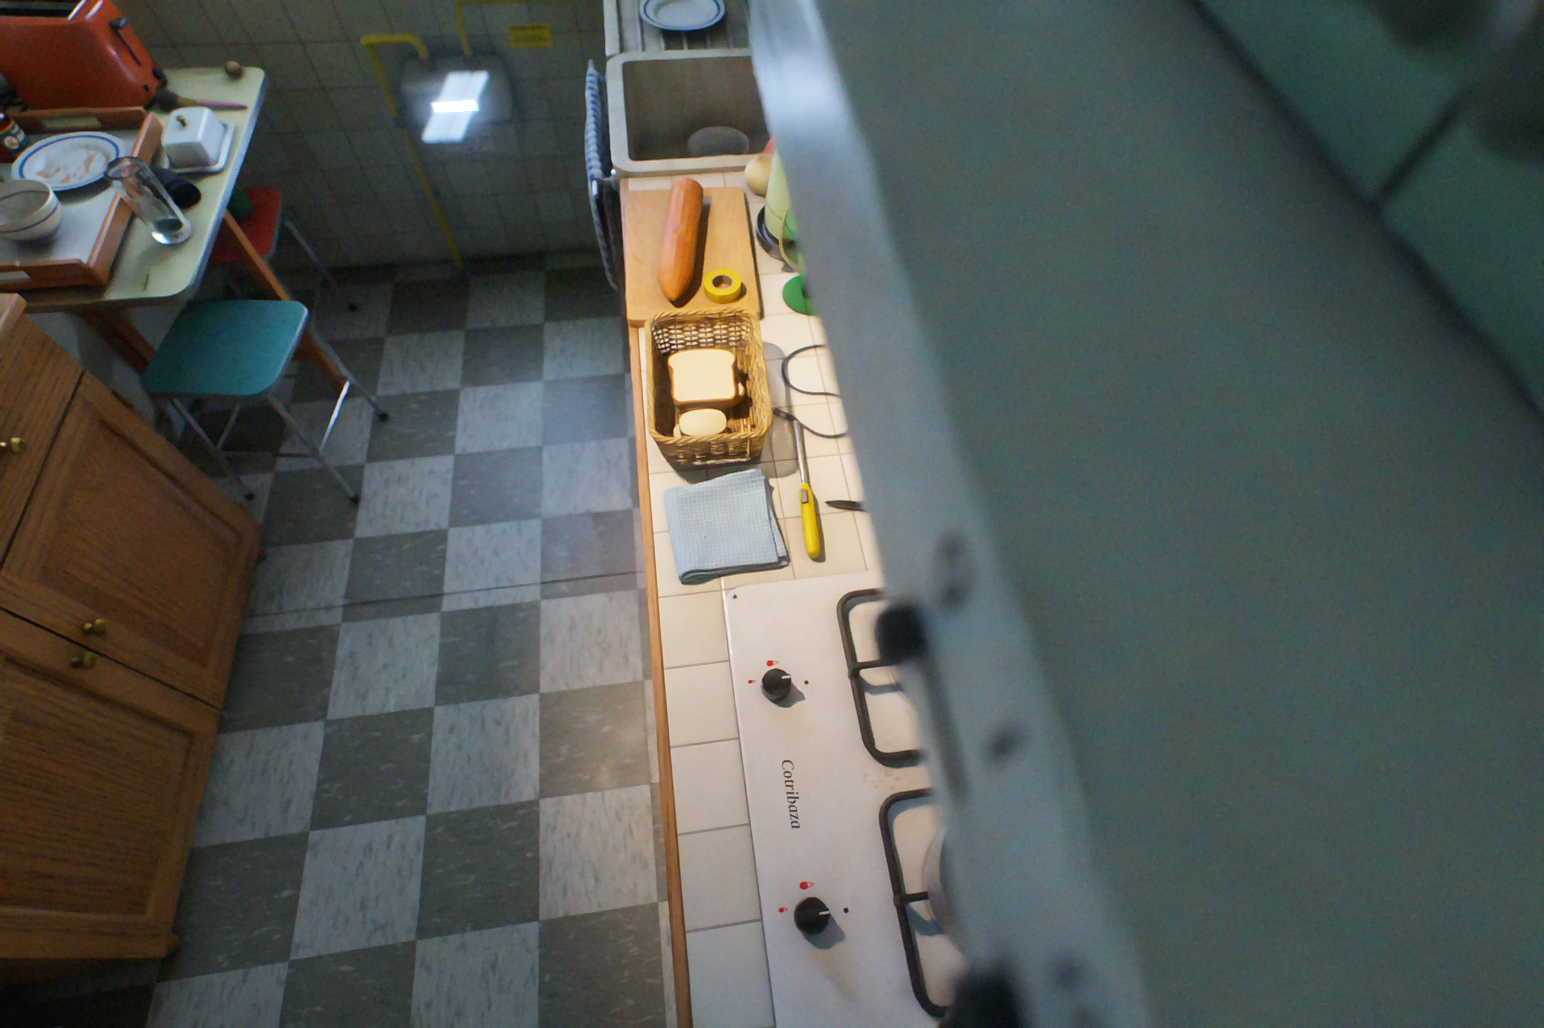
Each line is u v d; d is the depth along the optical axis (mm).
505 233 2518
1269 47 240
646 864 1631
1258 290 198
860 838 847
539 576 1974
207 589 1668
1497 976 118
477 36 1992
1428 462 170
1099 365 181
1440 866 126
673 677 944
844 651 948
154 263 1465
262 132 2118
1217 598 150
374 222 2408
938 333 185
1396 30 195
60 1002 1462
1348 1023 114
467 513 2062
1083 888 128
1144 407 175
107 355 1933
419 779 1701
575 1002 1495
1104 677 141
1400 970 118
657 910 1586
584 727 1778
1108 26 265
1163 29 266
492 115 2014
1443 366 186
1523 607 152
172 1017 1457
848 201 238
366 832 1640
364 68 2016
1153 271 200
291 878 1587
